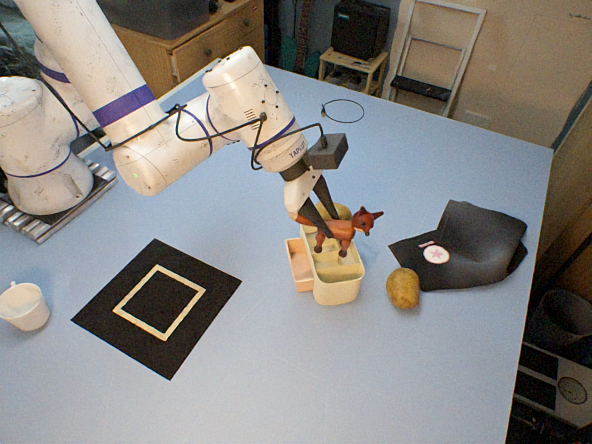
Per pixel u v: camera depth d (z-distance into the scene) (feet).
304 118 4.676
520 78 7.098
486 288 3.194
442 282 3.125
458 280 3.124
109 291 3.069
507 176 4.102
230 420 2.492
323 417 2.520
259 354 2.778
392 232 3.554
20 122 2.835
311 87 5.138
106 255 3.295
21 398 2.541
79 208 3.565
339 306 3.047
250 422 2.488
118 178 3.908
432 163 4.204
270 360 2.753
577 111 7.001
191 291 3.091
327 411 2.545
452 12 6.942
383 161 4.201
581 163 5.768
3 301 2.723
